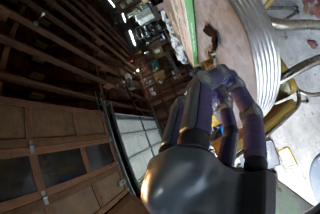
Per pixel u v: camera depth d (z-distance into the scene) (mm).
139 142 3236
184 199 60
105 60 5111
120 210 1501
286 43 629
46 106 1236
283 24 155
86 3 3573
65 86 3278
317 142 570
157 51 6247
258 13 144
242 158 1615
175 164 66
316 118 557
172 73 5444
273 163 1279
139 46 6733
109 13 5585
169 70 6045
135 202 1808
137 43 6803
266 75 182
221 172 64
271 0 284
